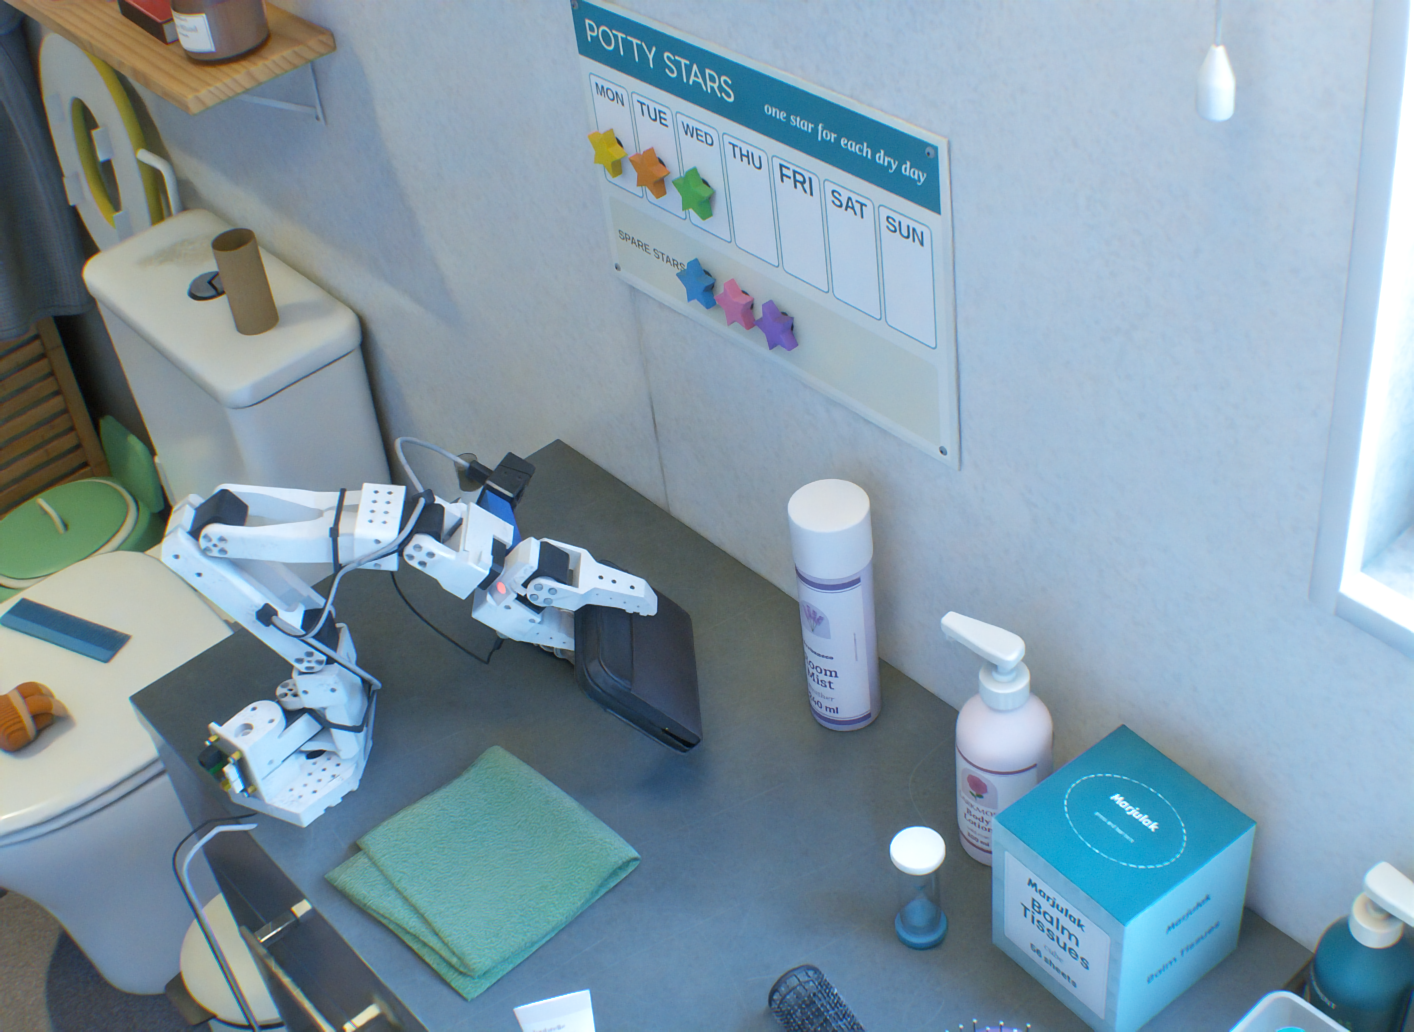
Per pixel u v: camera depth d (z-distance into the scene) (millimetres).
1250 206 875
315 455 1873
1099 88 914
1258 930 1149
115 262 1979
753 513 1423
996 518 1175
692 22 1158
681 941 1197
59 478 2893
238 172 1934
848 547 1210
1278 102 828
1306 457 930
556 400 1597
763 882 1227
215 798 1341
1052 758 1172
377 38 1516
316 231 1840
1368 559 968
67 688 1972
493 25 1356
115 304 1926
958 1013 1130
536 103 1365
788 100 1115
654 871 1244
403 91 1528
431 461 1906
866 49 1040
